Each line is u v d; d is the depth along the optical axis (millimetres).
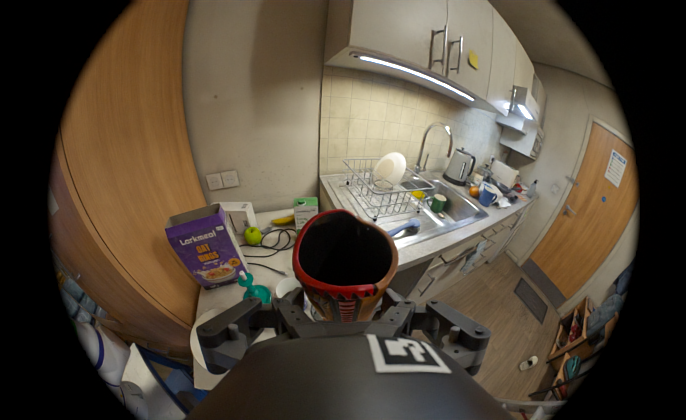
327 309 129
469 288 1269
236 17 316
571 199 734
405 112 814
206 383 199
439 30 337
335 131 767
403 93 746
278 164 773
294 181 852
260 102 586
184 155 495
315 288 105
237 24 340
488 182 1099
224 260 438
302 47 502
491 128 1106
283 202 897
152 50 144
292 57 517
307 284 109
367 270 204
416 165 924
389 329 58
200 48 335
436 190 1000
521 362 513
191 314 376
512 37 344
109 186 136
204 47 342
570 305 559
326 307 126
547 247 1041
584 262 516
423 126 898
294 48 494
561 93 531
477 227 602
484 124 1050
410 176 976
